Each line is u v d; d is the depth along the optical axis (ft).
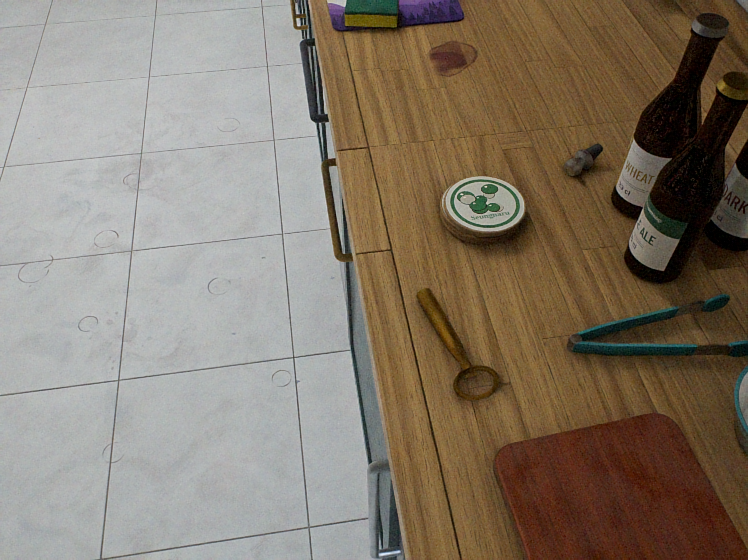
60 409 5.396
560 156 2.744
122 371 5.618
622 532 1.737
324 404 5.420
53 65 8.426
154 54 8.575
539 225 2.499
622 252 2.414
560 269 2.365
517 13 3.442
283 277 6.254
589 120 2.891
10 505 4.905
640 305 2.264
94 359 5.694
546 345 2.164
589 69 3.129
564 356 2.137
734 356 2.128
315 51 5.082
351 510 4.876
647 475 1.834
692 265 2.375
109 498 4.936
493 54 3.209
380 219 2.521
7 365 5.657
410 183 2.644
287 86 8.137
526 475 1.835
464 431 1.975
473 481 1.879
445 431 1.975
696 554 1.702
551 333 2.193
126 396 5.470
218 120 7.727
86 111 7.836
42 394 5.482
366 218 2.524
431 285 2.321
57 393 5.488
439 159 2.733
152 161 7.282
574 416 2.005
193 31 8.915
